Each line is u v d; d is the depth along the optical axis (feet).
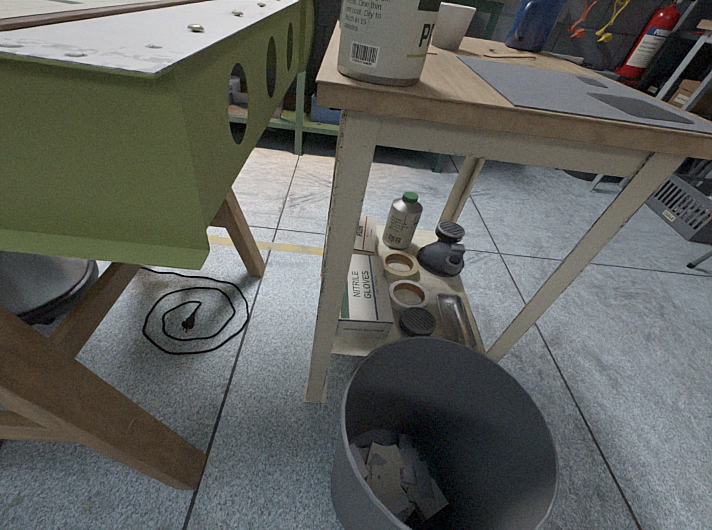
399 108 1.073
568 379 3.361
